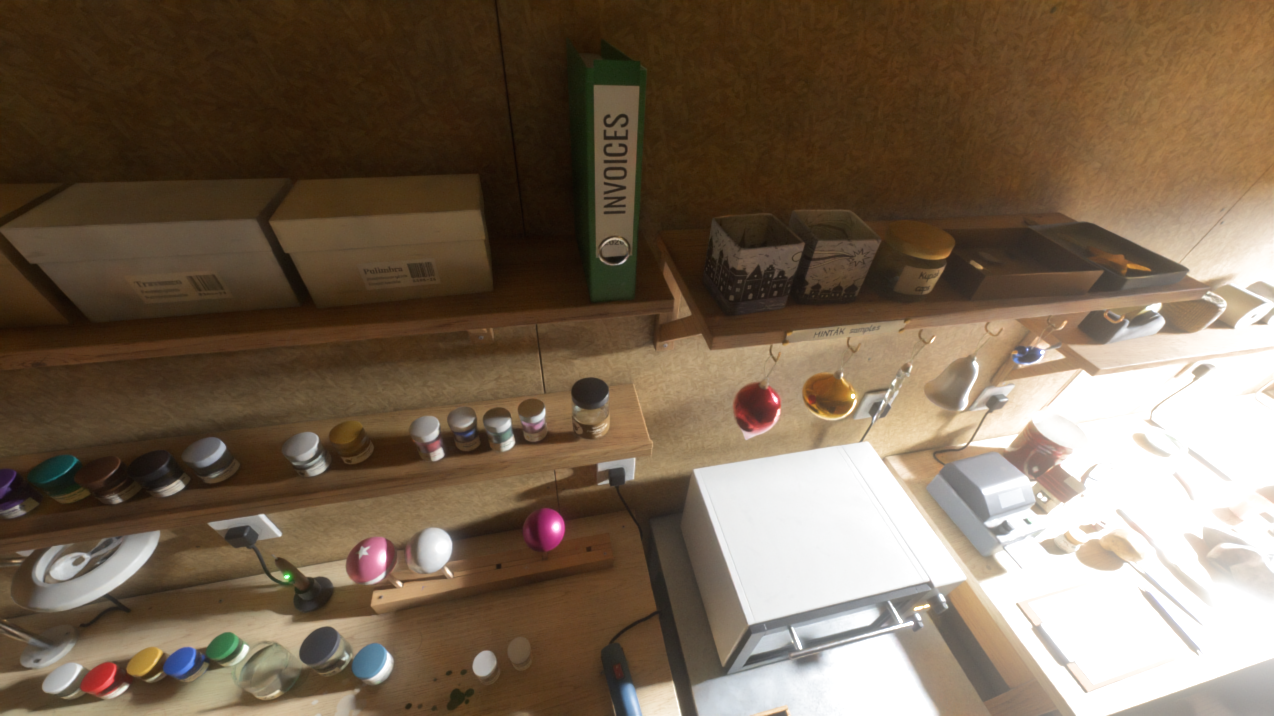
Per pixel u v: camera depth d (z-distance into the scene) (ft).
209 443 2.033
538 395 2.615
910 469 4.016
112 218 1.253
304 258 1.397
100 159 1.483
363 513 2.983
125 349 1.350
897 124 2.028
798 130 1.944
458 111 1.620
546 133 1.731
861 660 3.171
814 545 2.877
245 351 2.042
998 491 3.395
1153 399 4.622
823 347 2.923
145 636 2.842
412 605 3.037
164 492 1.982
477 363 2.381
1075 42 1.964
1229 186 2.784
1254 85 2.327
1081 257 1.907
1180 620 3.191
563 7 1.494
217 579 3.097
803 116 1.910
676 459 3.391
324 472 2.160
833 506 3.094
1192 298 2.049
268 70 1.432
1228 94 2.327
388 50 1.466
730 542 2.856
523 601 3.132
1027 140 2.237
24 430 2.053
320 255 1.404
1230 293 3.114
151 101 1.418
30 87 1.338
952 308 1.761
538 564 3.177
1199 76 2.217
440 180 1.590
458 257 1.530
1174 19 1.996
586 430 2.336
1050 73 2.032
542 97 1.650
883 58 1.828
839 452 3.445
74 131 1.424
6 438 2.059
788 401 3.226
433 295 1.595
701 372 2.819
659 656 2.939
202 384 2.102
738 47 1.685
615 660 2.761
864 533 2.961
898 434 3.905
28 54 1.294
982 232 2.085
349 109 1.545
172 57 1.364
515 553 3.224
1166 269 2.060
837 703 2.976
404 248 1.461
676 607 3.351
